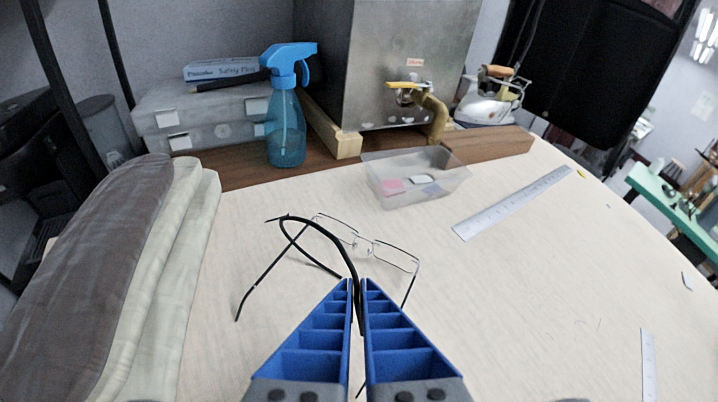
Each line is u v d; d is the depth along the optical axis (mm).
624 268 291
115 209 204
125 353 134
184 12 412
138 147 546
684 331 198
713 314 211
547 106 811
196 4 414
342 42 328
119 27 359
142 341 157
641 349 190
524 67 809
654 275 281
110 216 197
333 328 100
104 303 138
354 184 366
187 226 251
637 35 456
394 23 316
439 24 345
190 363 168
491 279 267
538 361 194
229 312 209
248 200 318
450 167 421
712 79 1752
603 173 1154
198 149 405
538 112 854
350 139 404
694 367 155
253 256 258
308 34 433
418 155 449
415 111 452
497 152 461
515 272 276
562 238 330
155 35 411
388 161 421
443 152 410
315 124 477
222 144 422
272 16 509
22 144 224
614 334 210
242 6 463
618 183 2442
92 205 207
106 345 124
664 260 310
